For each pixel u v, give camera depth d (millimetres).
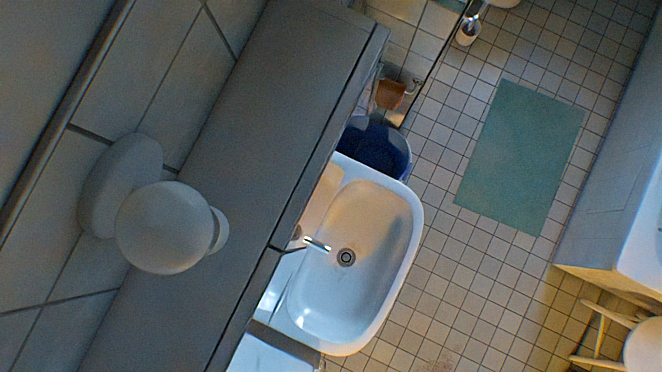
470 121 2466
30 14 269
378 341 2358
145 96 416
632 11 2522
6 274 343
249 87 580
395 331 2363
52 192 351
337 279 1680
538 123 2454
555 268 2390
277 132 574
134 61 375
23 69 283
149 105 432
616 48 2503
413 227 1562
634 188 1965
